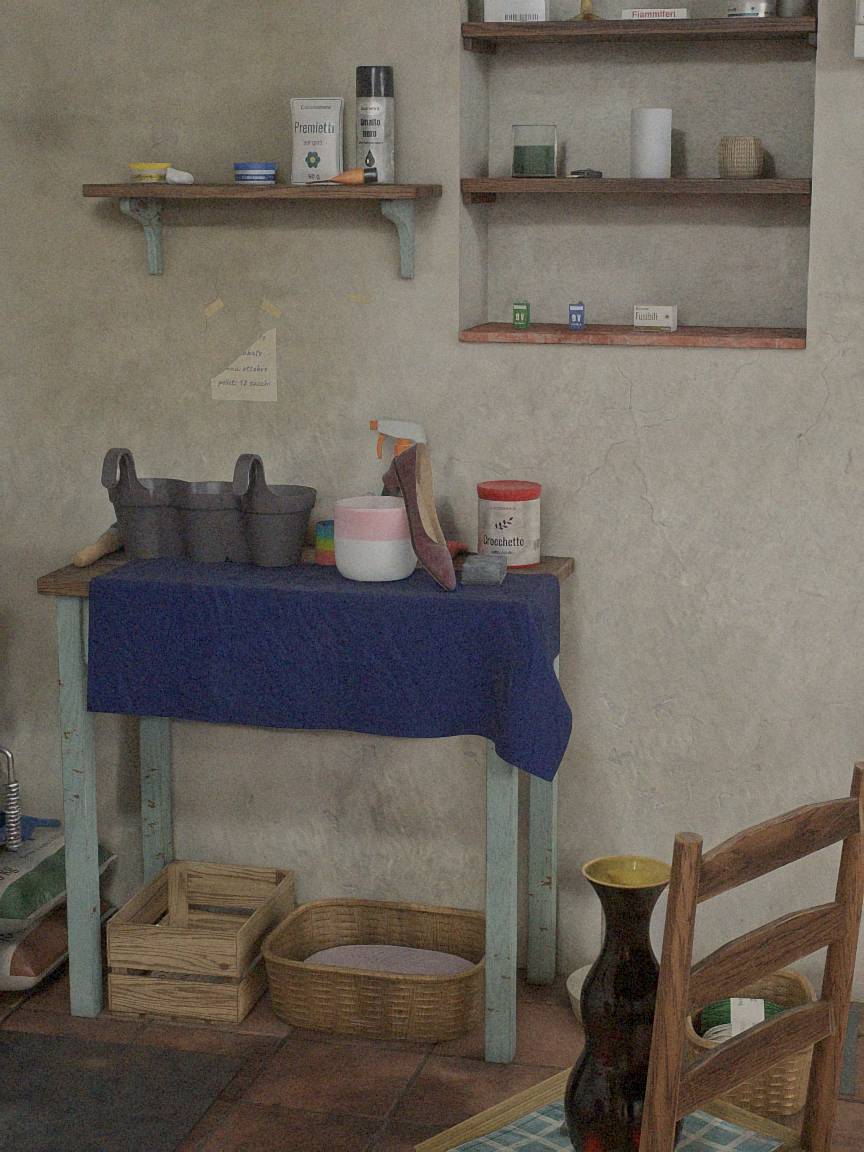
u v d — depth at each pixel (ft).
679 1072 6.882
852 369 11.258
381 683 10.754
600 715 11.996
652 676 11.870
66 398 12.465
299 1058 11.176
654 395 11.562
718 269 12.059
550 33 11.344
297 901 12.723
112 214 12.169
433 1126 10.414
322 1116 10.497
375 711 10.796
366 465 12.069
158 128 11.992
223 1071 10.983
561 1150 7.829
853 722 11.630
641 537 11.730
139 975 11.679
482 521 11.474
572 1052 11.251
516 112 12.182
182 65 11.883
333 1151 10.125
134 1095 10.701
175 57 11.884
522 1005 11.878
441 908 12.244
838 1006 7.665
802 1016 7.535
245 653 10.920
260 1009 11.823
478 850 12.348
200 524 11.485
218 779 12.695
